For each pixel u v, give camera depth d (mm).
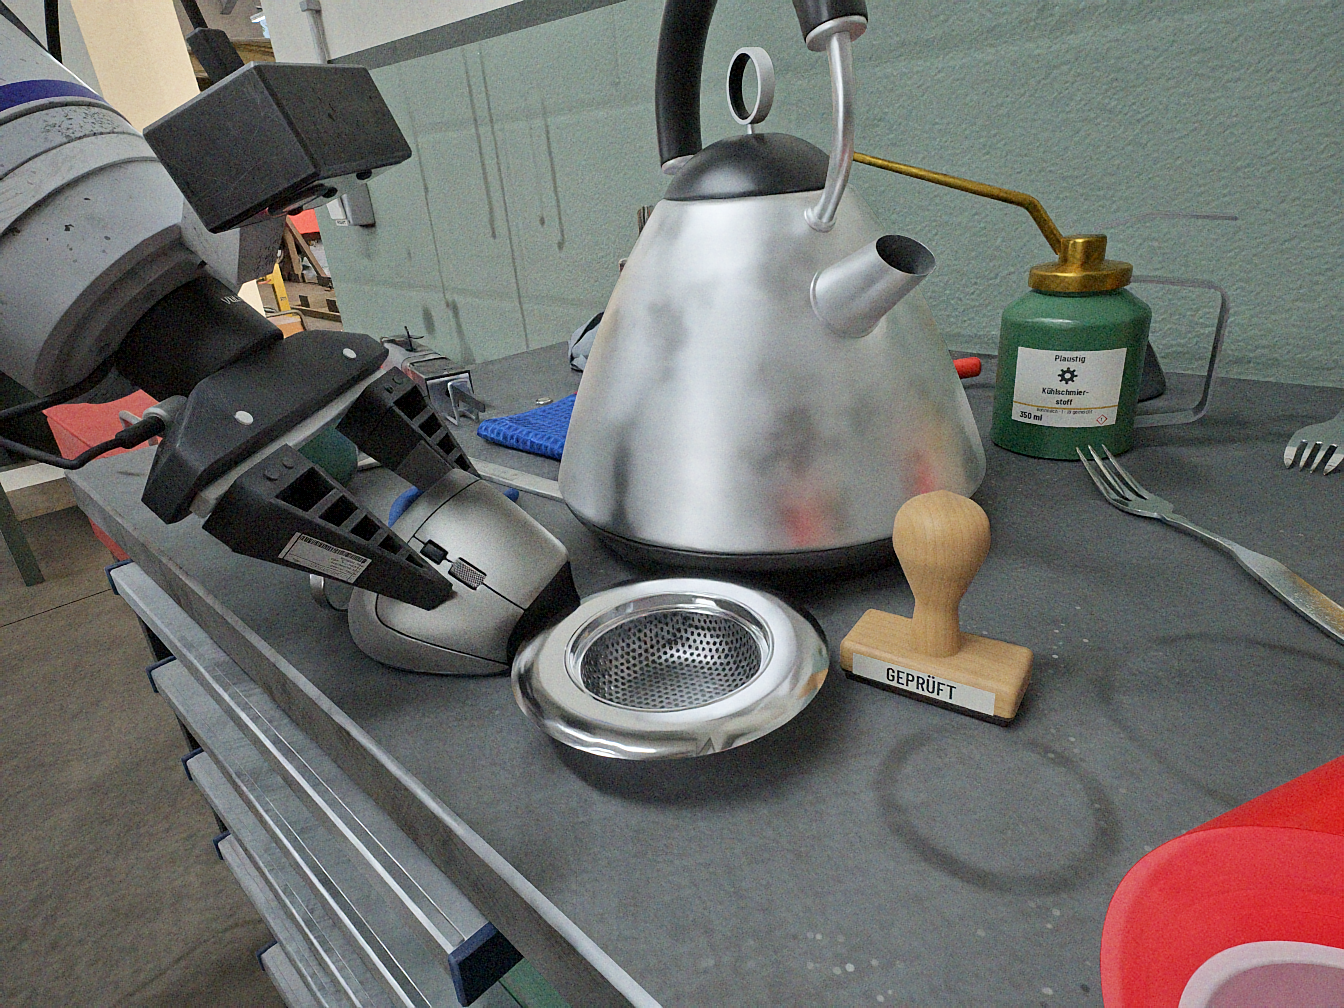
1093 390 460
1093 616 328
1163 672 292
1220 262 604
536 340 1248
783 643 281
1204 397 474
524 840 241
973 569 262
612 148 998
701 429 337
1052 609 334
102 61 2295
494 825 248
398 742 287
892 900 213
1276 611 322
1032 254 693
